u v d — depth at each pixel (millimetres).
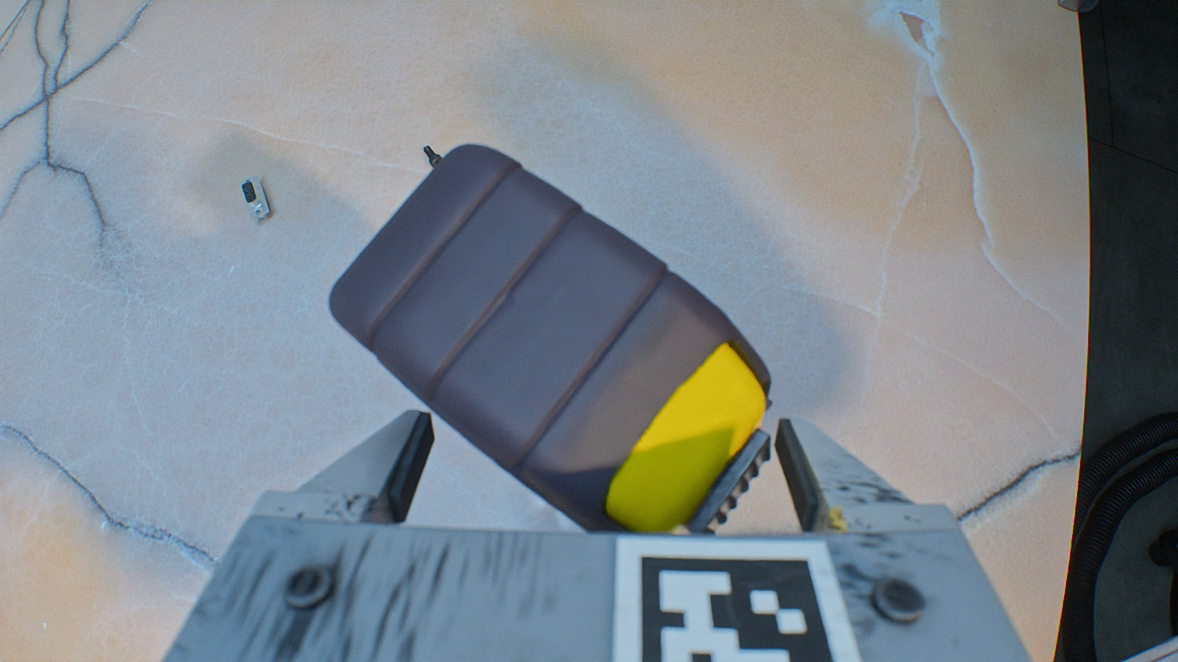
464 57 420
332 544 77
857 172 389
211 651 63
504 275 101
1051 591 308
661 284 101
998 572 313
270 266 375
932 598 69
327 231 381
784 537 79
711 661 64
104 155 405
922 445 335
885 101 406
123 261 378
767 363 351
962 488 327
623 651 65
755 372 116
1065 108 405
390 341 100
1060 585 309
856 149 394
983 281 365
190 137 406
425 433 127
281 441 341
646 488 105
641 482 104
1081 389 343
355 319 102
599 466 97
